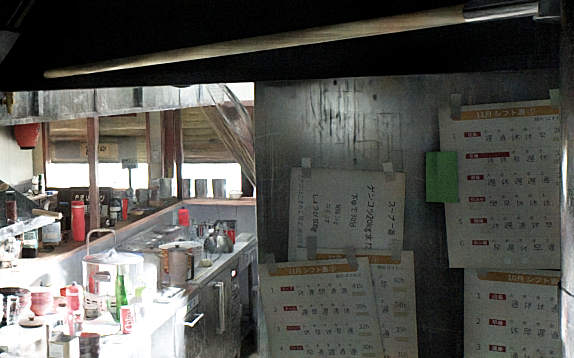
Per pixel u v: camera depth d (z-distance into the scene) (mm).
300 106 1969
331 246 1960
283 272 1999
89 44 2152
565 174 459
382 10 1877
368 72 1855
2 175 9450
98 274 4444
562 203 465
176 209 6929
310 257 1976
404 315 1906
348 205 1941
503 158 1815
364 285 1930
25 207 3874
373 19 1196
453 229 1856
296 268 1987
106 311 4379
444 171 1855
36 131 9551
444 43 1834
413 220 1891
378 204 1915
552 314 1800
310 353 1984
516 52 1784
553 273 1795
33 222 3636
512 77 1800
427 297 1891
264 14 1976
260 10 1979
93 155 5334
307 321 1984
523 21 1776
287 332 2004
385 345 1925
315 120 1958
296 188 1984
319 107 1953
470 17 1057
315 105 1956
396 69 1833
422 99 1868
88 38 2152
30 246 4732
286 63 1964
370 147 1916
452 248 1856
